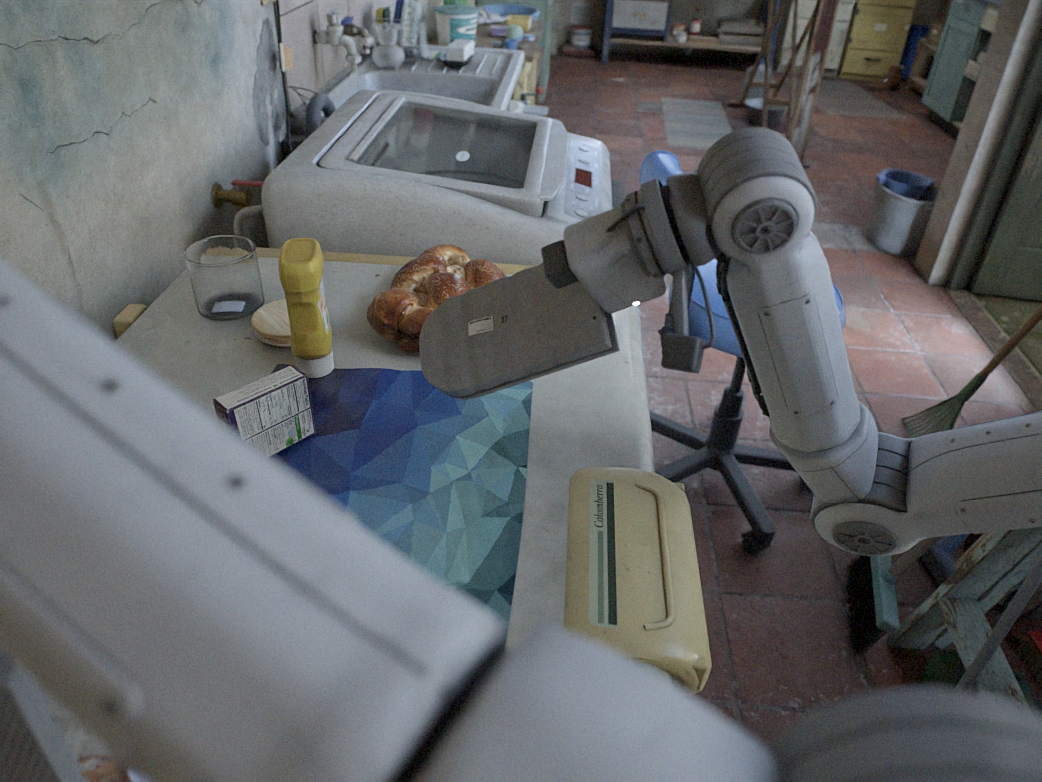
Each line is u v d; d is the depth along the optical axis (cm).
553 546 65.4
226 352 87.8
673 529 67.4
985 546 147.0
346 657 15.2
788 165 47.5
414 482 70.9
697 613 60.9
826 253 334.7
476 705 14.6
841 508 68.8
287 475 20.1
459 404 81.2
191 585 15.5
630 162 422.9
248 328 92.3
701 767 14.7
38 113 88.7
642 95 547.0
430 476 71.8
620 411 81.9
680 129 479.2
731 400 190.0
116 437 17.4
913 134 502.1
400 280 91.6
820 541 190.9
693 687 58.0
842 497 68.4
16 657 17.1
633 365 90.1
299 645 15.1
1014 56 260.8
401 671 15.2
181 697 15.0
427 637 15.9
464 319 64.7
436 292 88.0
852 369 257.7
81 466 16.6
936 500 64.1
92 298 103.3
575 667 16.0
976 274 304.6
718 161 50.0
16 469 16.4
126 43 105.4
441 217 115.2
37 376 18.0
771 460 200.3
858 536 69.8
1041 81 262.0
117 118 105.2
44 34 88.2
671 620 58.6
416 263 92.2
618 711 15.0
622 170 411.4
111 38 101.7
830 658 162.3
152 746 15.1
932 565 182.2
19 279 22.0
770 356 57.8
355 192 114.0
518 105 279.6
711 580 179.2
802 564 184.3
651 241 50.9
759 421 231.2
